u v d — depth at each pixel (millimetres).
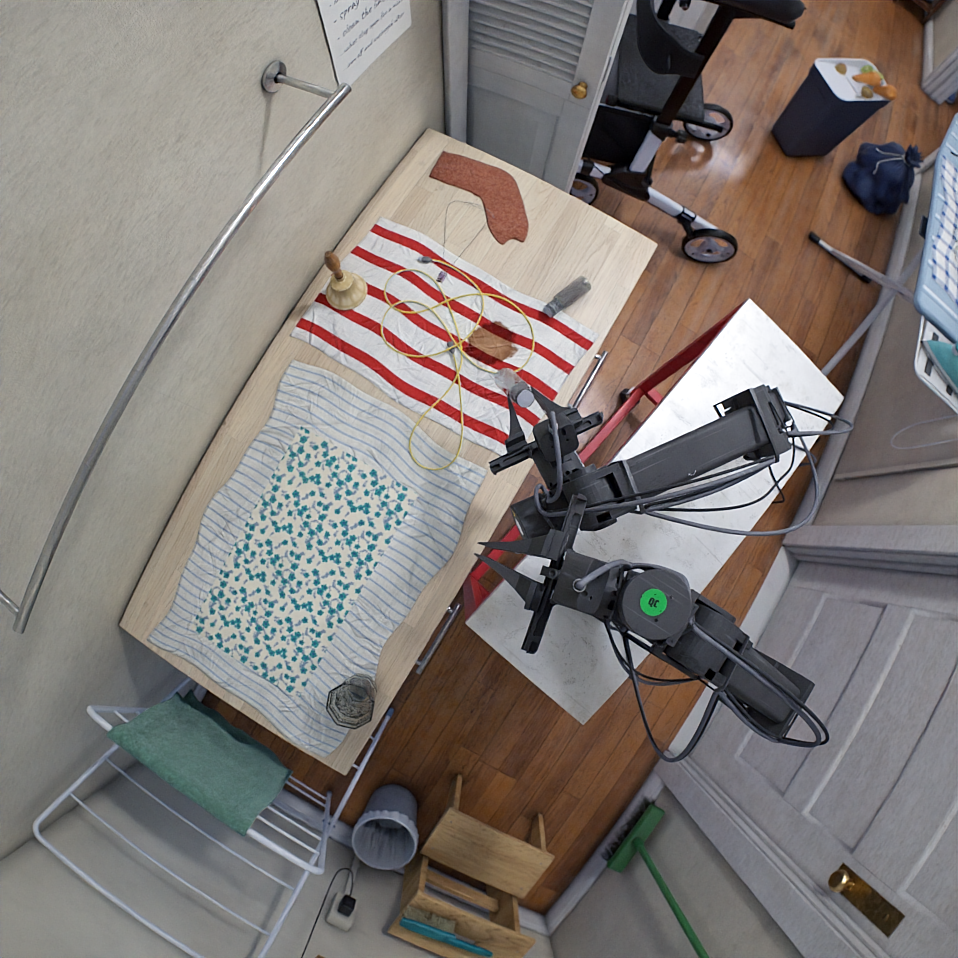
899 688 1095
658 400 1655
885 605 1292
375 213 1014
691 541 962
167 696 1358
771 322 980
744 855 1136
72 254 459
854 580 1477
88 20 286
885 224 1907
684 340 1872
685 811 1510
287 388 997
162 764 850
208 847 1312
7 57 244
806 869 1014
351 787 1444
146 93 409
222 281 748
